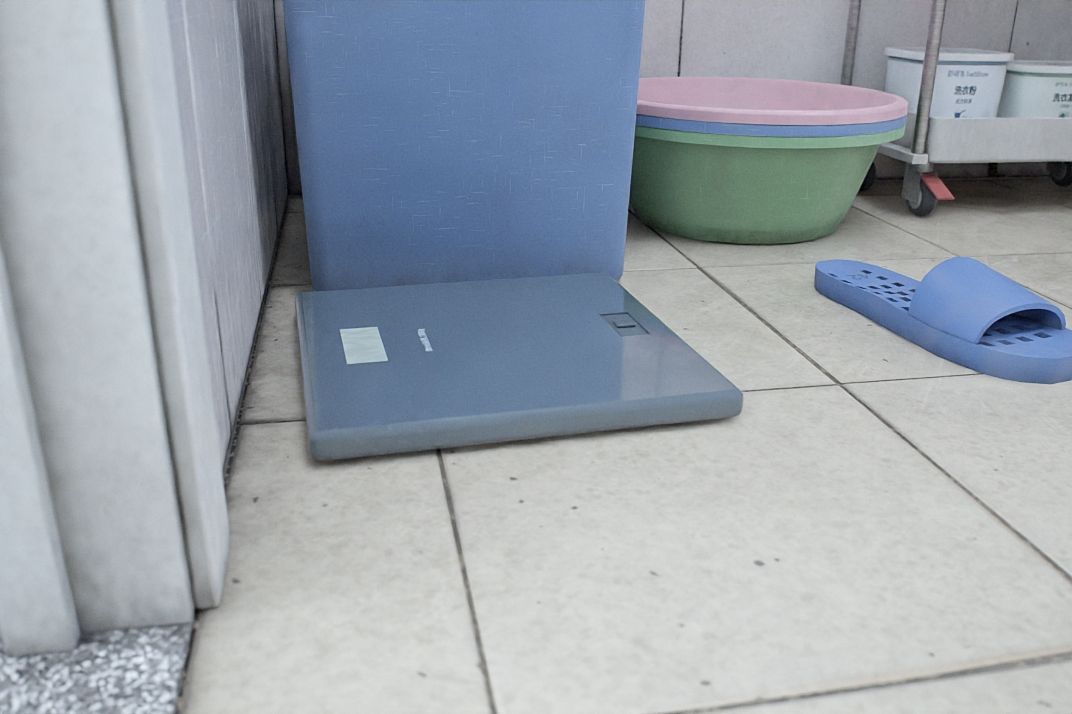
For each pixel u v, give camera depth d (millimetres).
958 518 520
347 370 643
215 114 605
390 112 806
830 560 481
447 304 774
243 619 432
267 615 435
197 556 425
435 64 797
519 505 529
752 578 466
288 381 684
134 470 396
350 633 424
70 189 350
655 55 1275
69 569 407
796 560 481
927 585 461
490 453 586
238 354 654
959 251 1039
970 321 719
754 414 643
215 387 546
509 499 535
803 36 1303
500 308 766
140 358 379
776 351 752
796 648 417
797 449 595
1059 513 525
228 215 643
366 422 569
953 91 1202
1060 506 532
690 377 639
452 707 382
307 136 803
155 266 374
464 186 843
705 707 385
